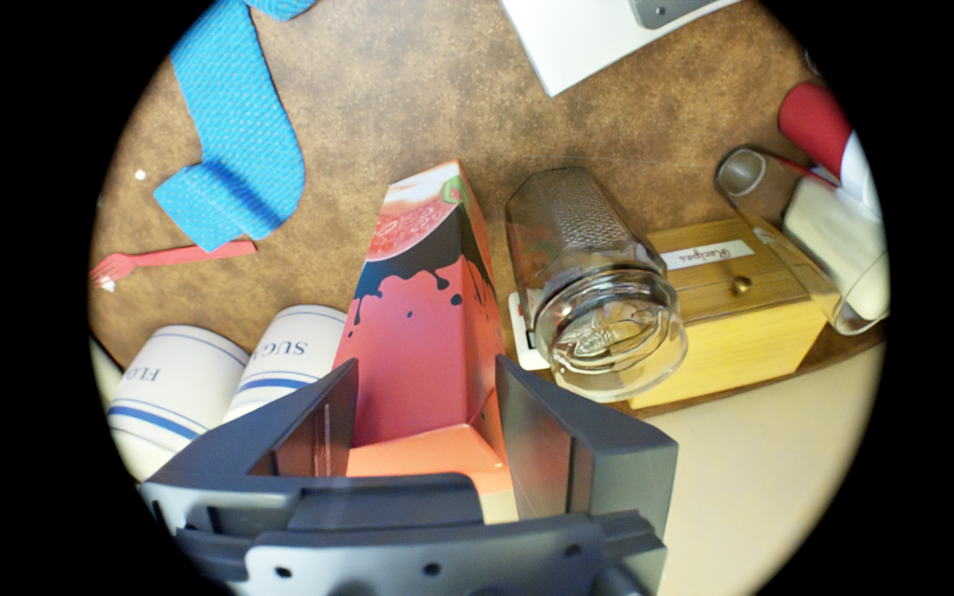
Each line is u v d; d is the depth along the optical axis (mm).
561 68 229
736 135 281
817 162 239
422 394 122
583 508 69
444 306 152
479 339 158
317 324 352
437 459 123
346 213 306
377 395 130
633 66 243
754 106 264
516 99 255
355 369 127
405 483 56
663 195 318
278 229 310
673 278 293
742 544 286
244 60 213
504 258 353
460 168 275
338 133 260
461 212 217
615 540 52
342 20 210
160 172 260
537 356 314
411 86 243
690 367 288
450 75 241
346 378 114
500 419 131
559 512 78
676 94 257
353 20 211
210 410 340
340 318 374
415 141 270
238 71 217
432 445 116
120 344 393
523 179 299
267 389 288
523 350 319
